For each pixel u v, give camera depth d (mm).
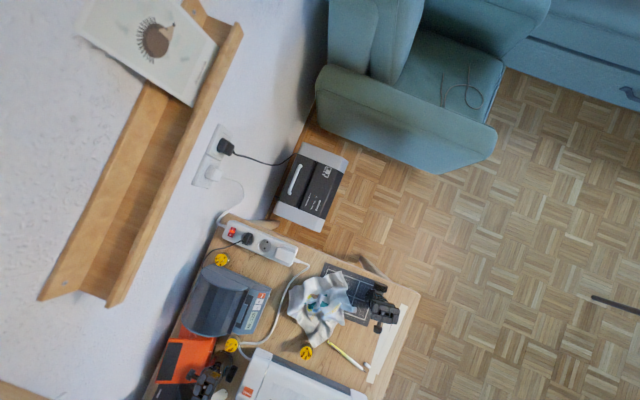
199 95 396
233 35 388
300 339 737
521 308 1461
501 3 962
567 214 1497
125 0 284
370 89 932
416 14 787
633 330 1453
